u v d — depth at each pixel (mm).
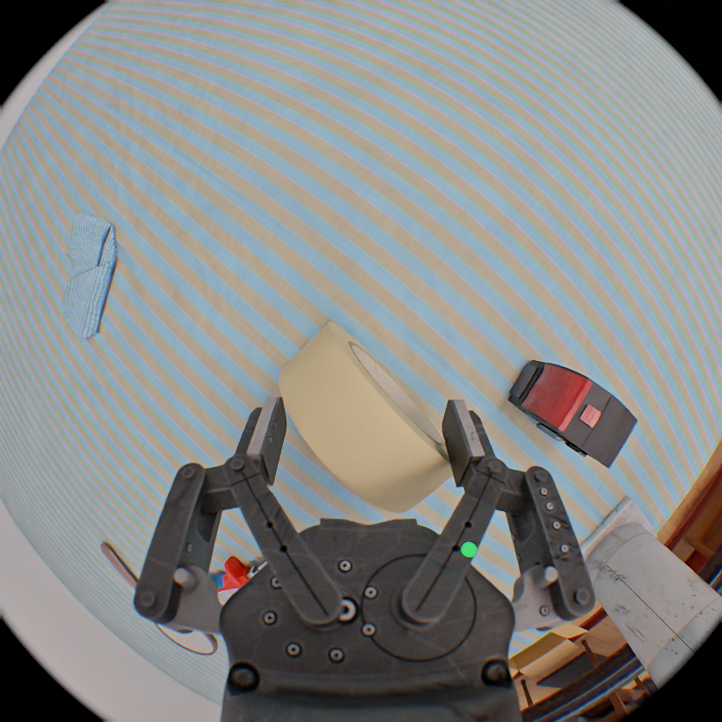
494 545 244
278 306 232
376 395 121
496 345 224
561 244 211
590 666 1172
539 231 211
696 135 169
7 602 187
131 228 233
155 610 54
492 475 100
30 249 245
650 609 125
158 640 311
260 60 205
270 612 61
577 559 68
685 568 131
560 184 204
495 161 206
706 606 84
